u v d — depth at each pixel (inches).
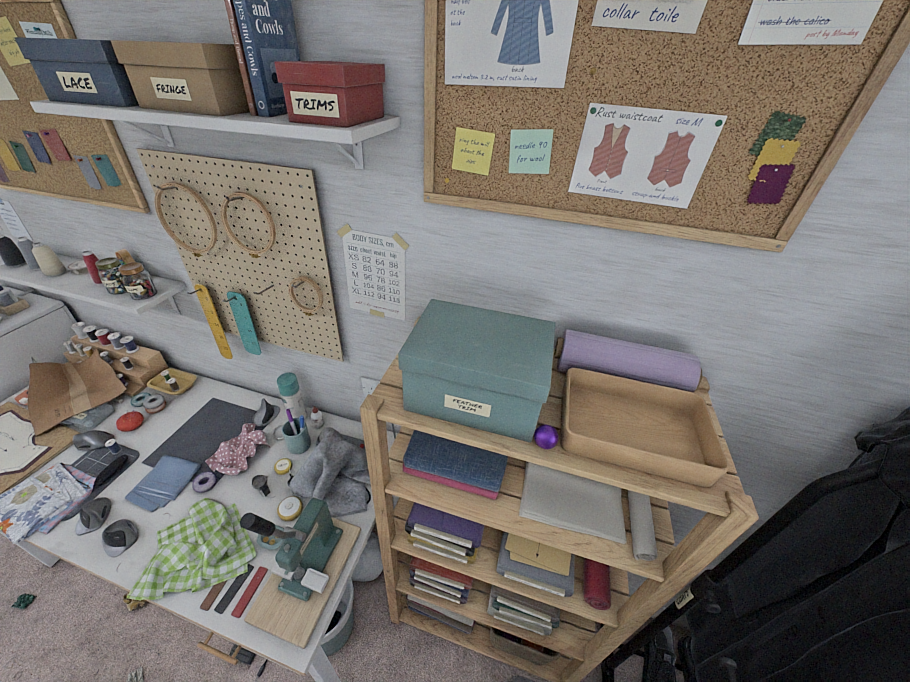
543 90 25.00
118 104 28.13
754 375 32.22
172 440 49.37
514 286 34.39
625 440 27.20
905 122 20.95
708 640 46.60
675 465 23.98
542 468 36.41
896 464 21.39
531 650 49.12
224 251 41.78
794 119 22.01
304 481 42.85
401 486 35.10
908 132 21.14
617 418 28.85
